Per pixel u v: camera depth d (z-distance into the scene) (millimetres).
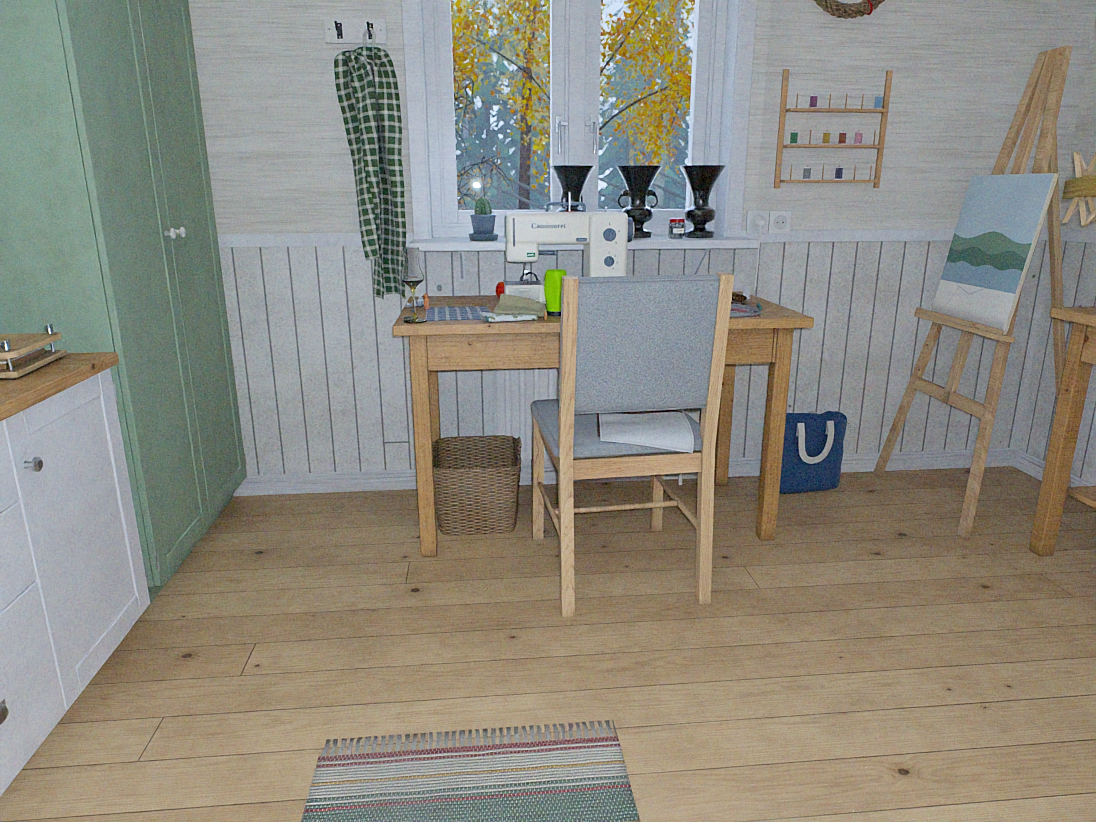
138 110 2006
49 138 1716
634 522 2624
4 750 1367
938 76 2687
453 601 2123
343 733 1609
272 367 2745
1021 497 2829
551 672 1811
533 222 2292
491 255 2709
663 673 1806
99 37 1806
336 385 2787
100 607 1732
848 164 2743
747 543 2467
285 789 1459
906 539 2493
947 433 3090
